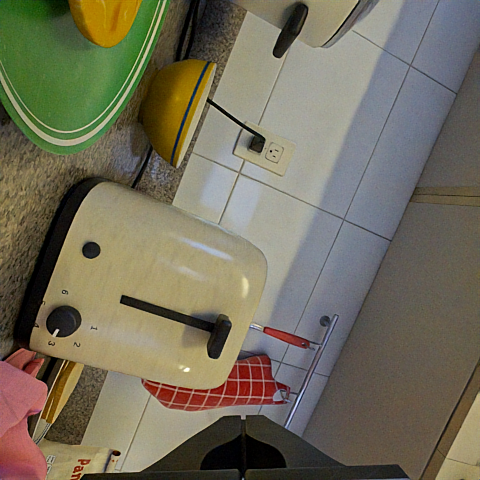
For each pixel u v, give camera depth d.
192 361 0.287
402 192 0.722
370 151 0.693
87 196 0.262
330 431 0.691
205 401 0.599
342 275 0.730
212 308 0.284
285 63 0.633
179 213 0.312
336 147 0.679
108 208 0.264
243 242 0.325
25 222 0.213
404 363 0.574
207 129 0.628
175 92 0.363
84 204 0.257
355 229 0.717
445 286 0.552
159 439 0.719
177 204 0.642
